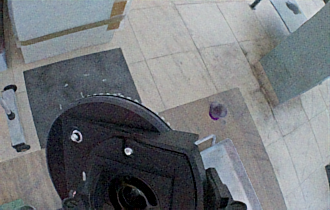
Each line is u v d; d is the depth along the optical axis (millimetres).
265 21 2143
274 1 1930
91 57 1460
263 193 551
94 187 145
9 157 1130
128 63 1531
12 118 1116
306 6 2645
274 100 1771
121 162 171
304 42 1387
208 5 1946
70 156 195
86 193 136
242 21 2020
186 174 153
